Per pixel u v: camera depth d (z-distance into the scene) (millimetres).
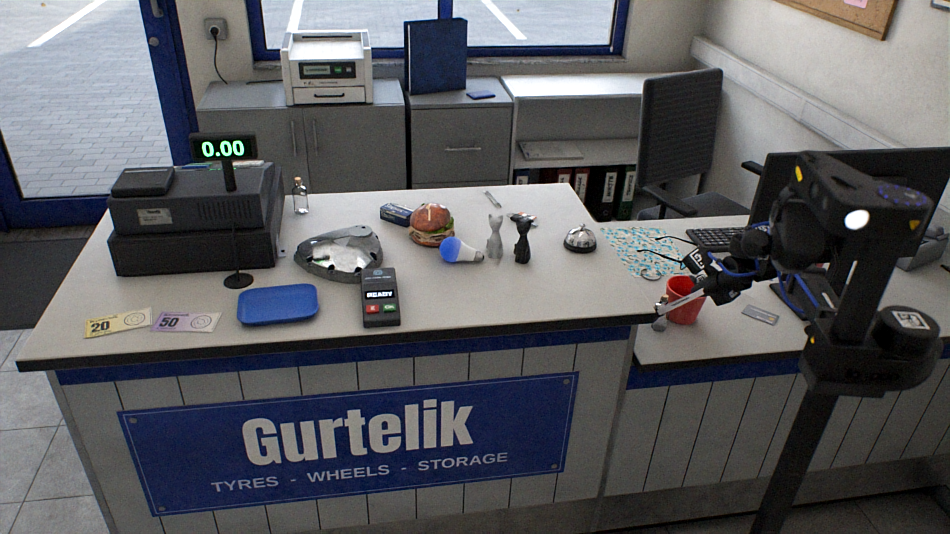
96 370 1410
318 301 1504
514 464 1775
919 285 1948
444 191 1997
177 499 1645
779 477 1194
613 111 3629
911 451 2046
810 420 1106
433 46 3046
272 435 1584
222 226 1555
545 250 1722
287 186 3127
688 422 1803
